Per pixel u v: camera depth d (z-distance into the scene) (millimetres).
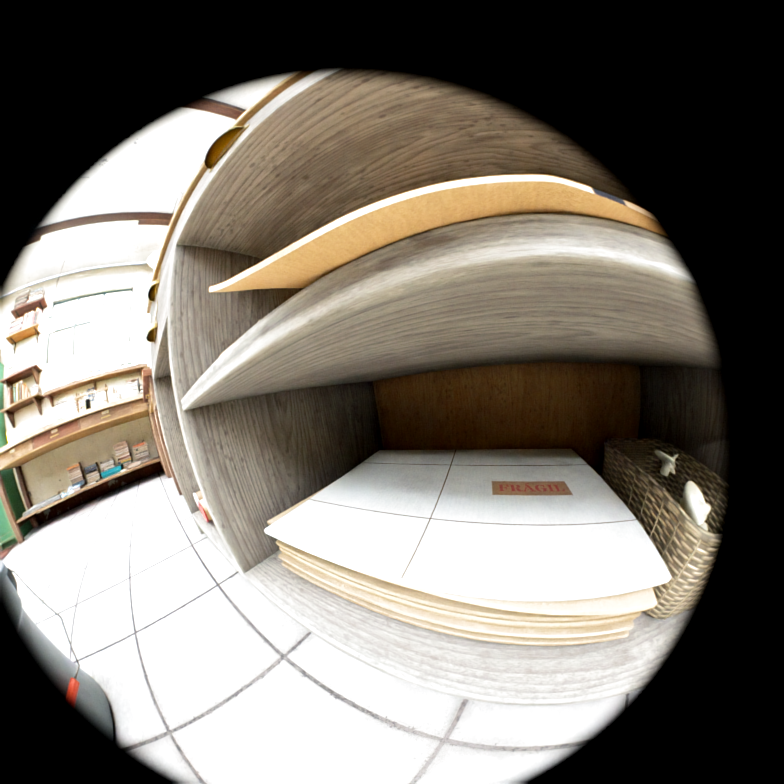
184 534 640
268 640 261
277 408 414
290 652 239
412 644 175
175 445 581
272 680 180
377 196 196
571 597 86
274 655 230
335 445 559
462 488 331
